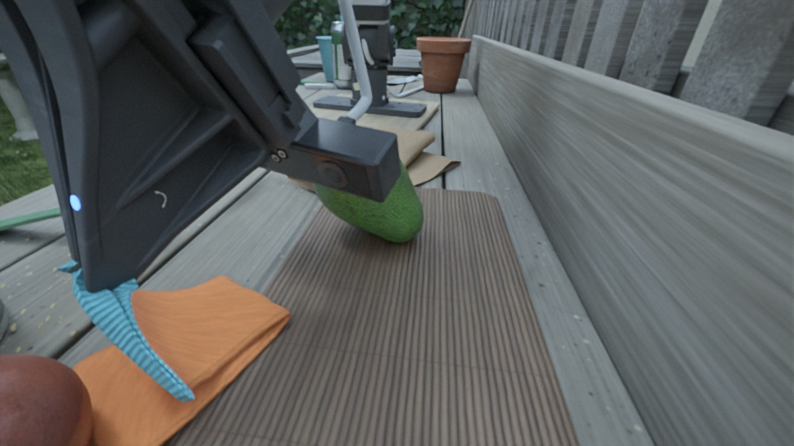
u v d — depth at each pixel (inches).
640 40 13.95
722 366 4.33
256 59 4.51
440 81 31.43
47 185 82.32
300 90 32.12
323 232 10.46
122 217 4.52
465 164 16.17
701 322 4.70
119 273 4.72
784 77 8.52
